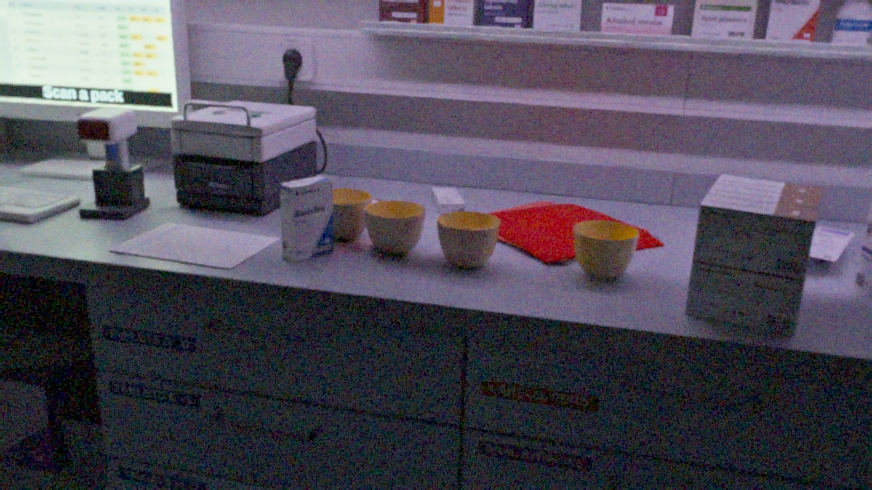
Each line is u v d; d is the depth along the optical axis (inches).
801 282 38.79
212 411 49.20
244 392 48.52
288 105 67.28
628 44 55.08
